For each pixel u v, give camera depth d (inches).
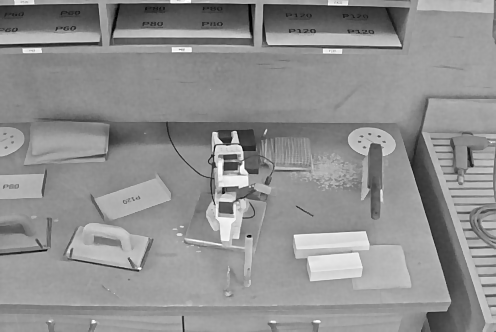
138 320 60.93
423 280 60.44
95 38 58.14
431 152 73.57
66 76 71.60
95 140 70.68
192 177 69.36
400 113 76.34
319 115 76.13
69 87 72.49
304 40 59.17
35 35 58.33
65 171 69.36
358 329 62.99
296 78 72.95
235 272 60.50
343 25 61.36
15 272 59.42
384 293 59.25
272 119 76.24
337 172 70.63
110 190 67.56
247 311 58.48
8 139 72.70
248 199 65.61
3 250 60.36
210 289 59.00
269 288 59.31
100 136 70.98
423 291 59.51
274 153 70.52
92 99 73.60
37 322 60.77
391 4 56.83
